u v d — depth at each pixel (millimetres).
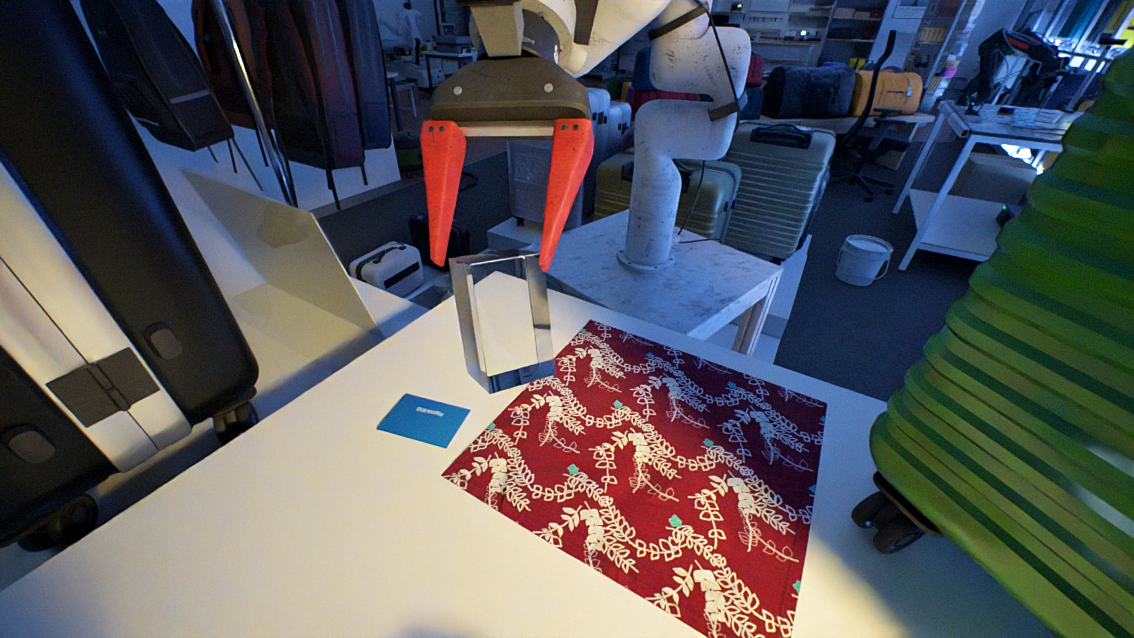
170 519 408
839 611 358
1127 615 245
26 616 342
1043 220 248
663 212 837
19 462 371
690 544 399
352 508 421
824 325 2381
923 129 6660
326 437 489
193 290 443
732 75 681
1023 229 258
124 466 437
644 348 629
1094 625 255
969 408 299
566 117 290
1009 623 354
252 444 479
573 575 376
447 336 643
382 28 8311
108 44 1148
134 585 361
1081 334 238
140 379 420
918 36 6160
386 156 3744
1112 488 241
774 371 597
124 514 411
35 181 329
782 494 443
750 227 2210
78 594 355
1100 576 249
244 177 2869
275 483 441
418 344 626
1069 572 265
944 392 312
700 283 870
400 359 599
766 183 2075
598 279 873
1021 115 2799
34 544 437
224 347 486
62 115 331
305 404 528
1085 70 5242
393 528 406
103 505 501
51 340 361
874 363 2130
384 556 385
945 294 2681
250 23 1197
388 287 2228
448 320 675
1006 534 292
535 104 282
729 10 10325
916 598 368
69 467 400
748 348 1033
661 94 3758
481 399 542
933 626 351
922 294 2674
